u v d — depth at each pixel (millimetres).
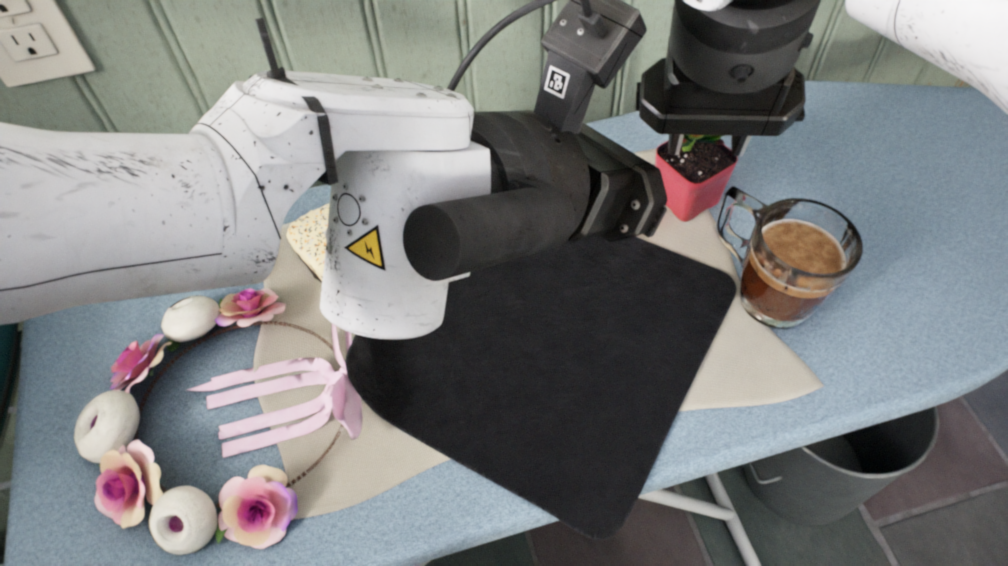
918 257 688
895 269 681
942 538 1406
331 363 643
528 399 617
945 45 348
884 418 616
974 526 1417
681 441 597
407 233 346
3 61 617
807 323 653
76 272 271
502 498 575
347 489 583
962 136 769
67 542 568
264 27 324
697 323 653
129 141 291
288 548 560
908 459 1269
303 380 634
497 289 679
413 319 384
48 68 632
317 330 663
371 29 694
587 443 595
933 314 654
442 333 655
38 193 257
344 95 319
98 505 576
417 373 634
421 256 344
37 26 600
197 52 663
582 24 421
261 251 315
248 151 303
